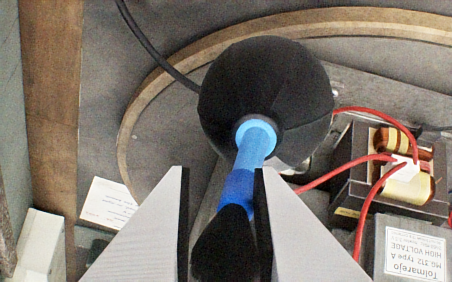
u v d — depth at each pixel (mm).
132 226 137
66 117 779
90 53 671
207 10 597
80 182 895
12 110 725
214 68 254
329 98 254
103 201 928
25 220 943
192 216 824
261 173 159
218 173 632
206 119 247
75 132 803
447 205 550
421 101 558
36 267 907
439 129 542
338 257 129
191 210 812
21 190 877
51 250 926
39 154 860
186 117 657
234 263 138
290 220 140
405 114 575
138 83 699
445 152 581
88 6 615
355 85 555
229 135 235
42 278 918
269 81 234
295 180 690
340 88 553
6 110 698
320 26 535
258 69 237
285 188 152
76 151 838
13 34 649
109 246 131
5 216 722
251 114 221
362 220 473
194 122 661
